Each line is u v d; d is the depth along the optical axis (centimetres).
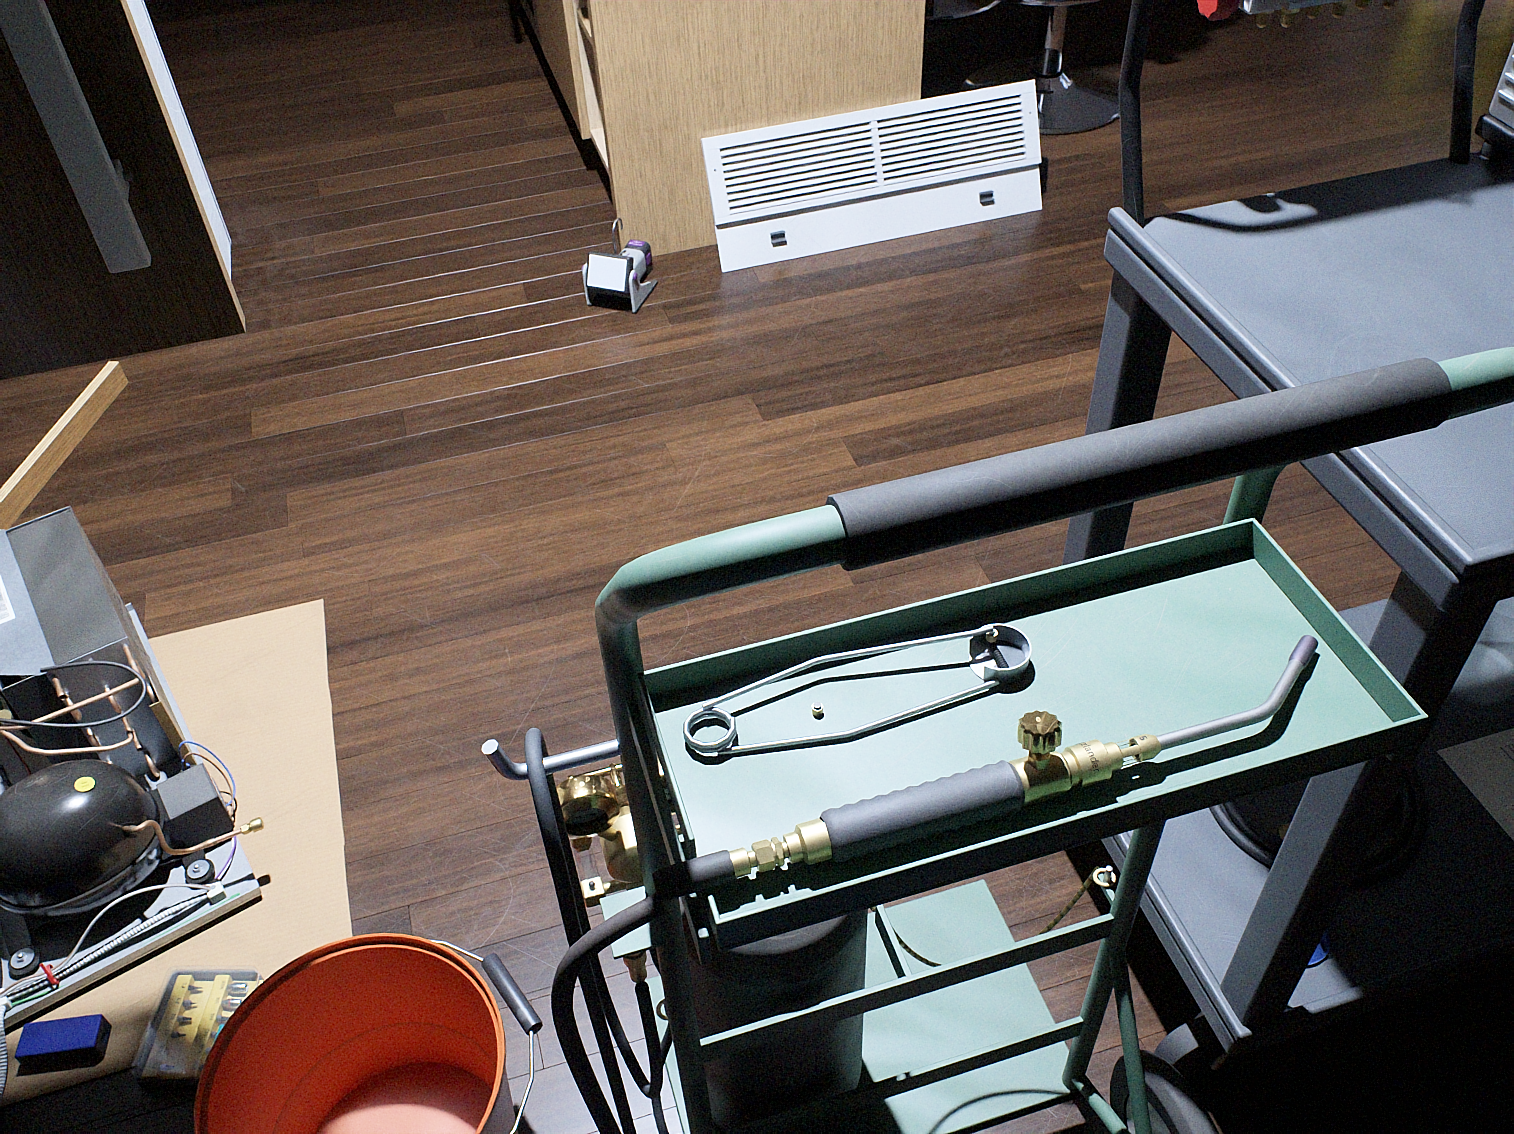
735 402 222.3
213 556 199.8
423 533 201.6
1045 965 145.7
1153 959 145.6
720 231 249.5
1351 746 65.8
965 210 260.3
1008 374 224.9
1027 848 63.0
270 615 189.6
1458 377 50.9
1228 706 69.9
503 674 180.0
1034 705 70.5
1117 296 108.6
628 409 222.1
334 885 156.4
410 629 186.9
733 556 45.8
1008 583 74.2
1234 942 125.1
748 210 248.4
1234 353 93.1
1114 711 70.0
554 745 170.8
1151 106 295.2
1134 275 103.6
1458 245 101.6
